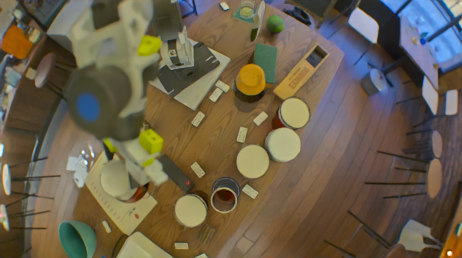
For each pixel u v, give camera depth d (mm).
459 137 905
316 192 1574
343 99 1662
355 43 1738
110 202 583
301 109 476
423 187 1269
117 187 282
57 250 1454
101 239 567
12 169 1117
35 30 720
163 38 405
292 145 451
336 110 1649
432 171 837
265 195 1571
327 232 1535
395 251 787
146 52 203
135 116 224
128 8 132
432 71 935
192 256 569
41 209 1507
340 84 1677
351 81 1684
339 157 1605
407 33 959
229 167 601
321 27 1748
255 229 1541
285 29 654
